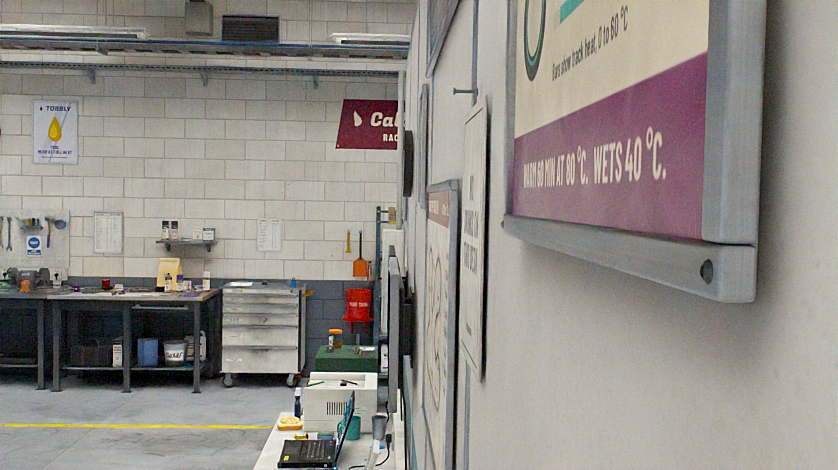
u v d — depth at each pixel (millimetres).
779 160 227
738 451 250
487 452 839
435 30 1735
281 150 8358
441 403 1342
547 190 493
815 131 208
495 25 833
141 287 8188
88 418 6785
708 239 233
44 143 8249
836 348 197
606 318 400
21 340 8331
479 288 860
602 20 373
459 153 1218
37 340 8338
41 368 7723
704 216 235
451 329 1169
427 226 1867
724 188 223
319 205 8399
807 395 210
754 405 240
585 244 374
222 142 8330
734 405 253
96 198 8302
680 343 300
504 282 741
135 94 8273
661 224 289
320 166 8383
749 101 222
